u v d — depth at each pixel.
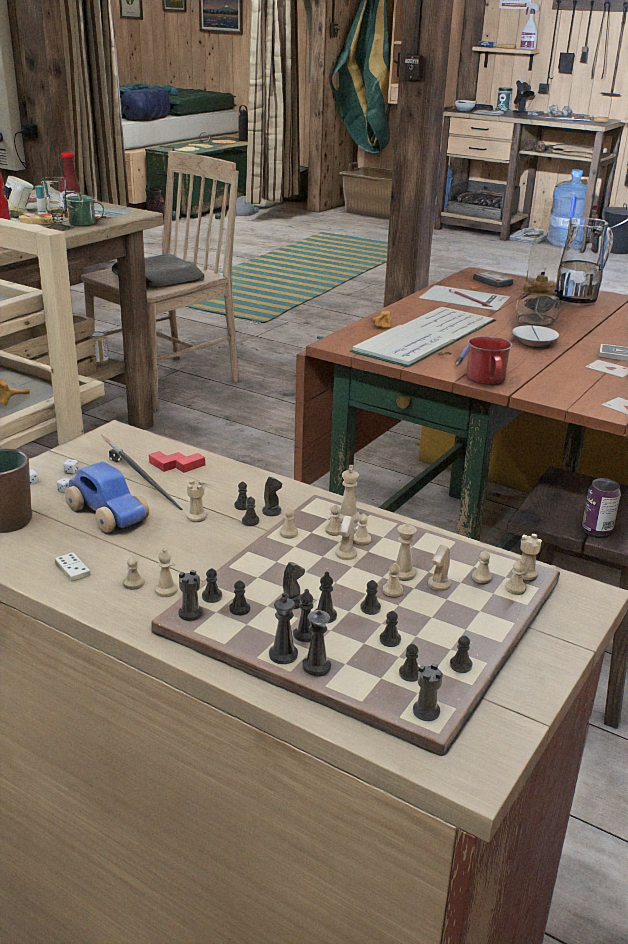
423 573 1.083
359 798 0.865
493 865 0.899
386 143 6.793
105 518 1.156
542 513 2.068
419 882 0.863
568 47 6.051
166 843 1.082
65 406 1.467
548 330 2.225
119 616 1.018
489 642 0.971
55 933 1.339
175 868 1.092
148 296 3.405
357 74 6.678
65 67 4.642
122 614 1.022
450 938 0.869
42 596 1.047
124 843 1.135
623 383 1.991
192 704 0.953
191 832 1.044
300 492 1.283
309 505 1.219
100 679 1.029
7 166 4.880
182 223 6.492
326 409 2.312
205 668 0.945
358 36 6.595
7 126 4.771
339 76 6.688
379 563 1.100
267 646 0.954
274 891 0.998
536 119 5.919
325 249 5.936
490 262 5.796
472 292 2.566
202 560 1.123
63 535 1.164
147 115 6.657
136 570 1.064
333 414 2.226
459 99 6.532
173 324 4.031
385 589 1.041
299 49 7.087
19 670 1.117
